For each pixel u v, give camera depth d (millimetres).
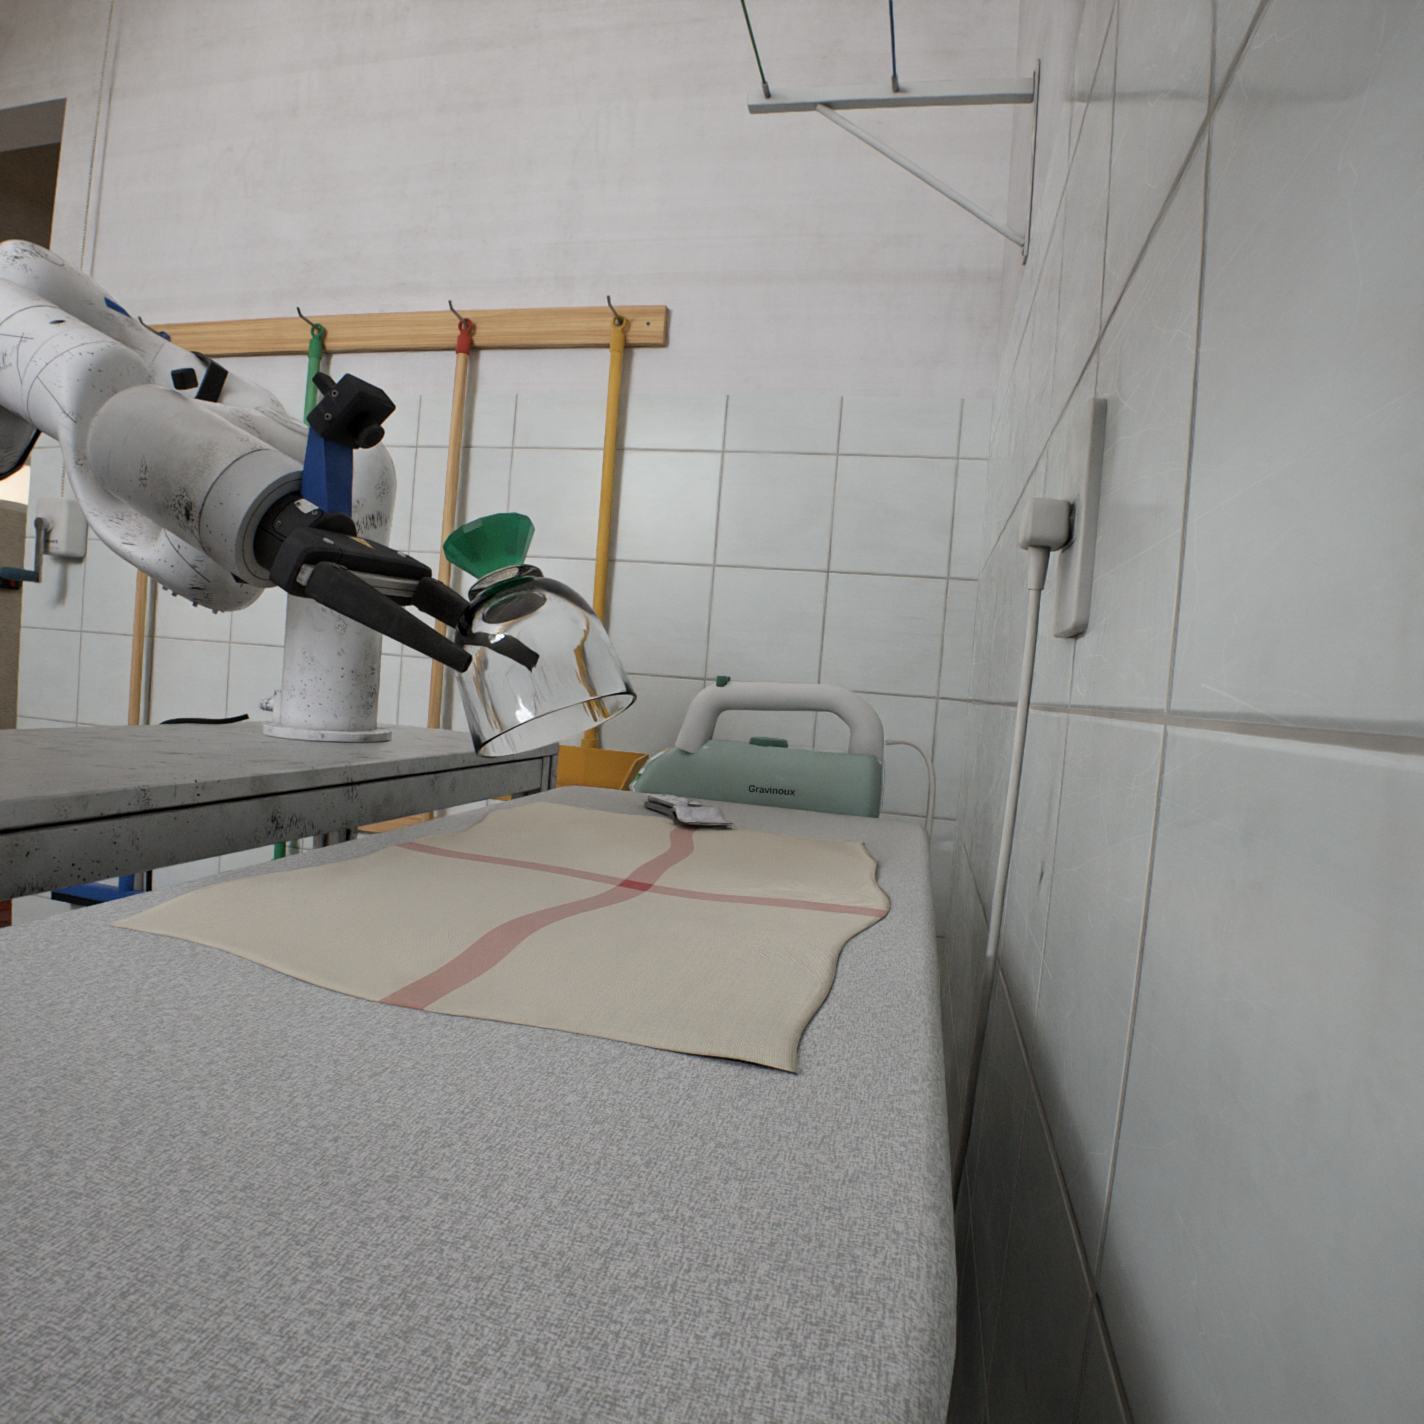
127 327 783
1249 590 225
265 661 1809
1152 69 376
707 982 367
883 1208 213
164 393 518
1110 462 424
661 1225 200
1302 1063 170
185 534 507
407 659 1737
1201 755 253
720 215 1578
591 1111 251
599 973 366
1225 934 220
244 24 1788
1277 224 219
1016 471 934
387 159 1720
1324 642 179
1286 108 214
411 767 805
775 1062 290
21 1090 228
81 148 1889
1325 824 171
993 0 1462
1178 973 254
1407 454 150
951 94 1001
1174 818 274
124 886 1841
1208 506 265
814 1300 178
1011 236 999
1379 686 155
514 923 428
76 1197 186
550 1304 170
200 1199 192
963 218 1487
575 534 1654
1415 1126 129
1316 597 184
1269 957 191
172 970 326
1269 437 218
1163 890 278
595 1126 242
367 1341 155
